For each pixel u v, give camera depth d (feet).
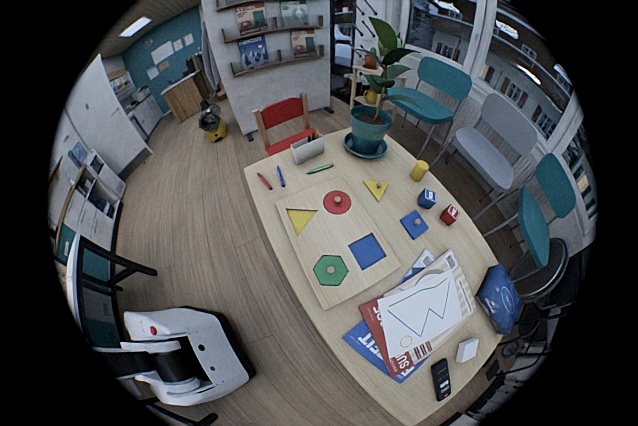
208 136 4.009
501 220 2.581
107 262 1.404
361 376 0.578
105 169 2.192
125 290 1.519
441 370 0.440
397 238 1.124
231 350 1.296
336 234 1.125
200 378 0.674
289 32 2.380
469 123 2.634
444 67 2.056
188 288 2.063
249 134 4.287
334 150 1.644
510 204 2.202
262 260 2.471
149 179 3.774
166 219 2.865
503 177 1.472
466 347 0.474
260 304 2.068
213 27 1.366
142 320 0.675
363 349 0.696
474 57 1.549
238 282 2.244
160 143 5.227
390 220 1.206
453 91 2.236
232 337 1.520
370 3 2.176
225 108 5.975
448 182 3.281
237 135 4.457
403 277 0.959
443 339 0.618
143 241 2.468
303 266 1.007
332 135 1.791
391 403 0.369
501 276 0.655
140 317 0.689
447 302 0.778
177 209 3.025
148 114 5.793
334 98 5.634
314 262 1.021
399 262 0.992
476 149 1.805
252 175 1.491
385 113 1.375
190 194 3.260
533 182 1.348
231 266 2.388
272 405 0.915
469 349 0.451
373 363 0.624
